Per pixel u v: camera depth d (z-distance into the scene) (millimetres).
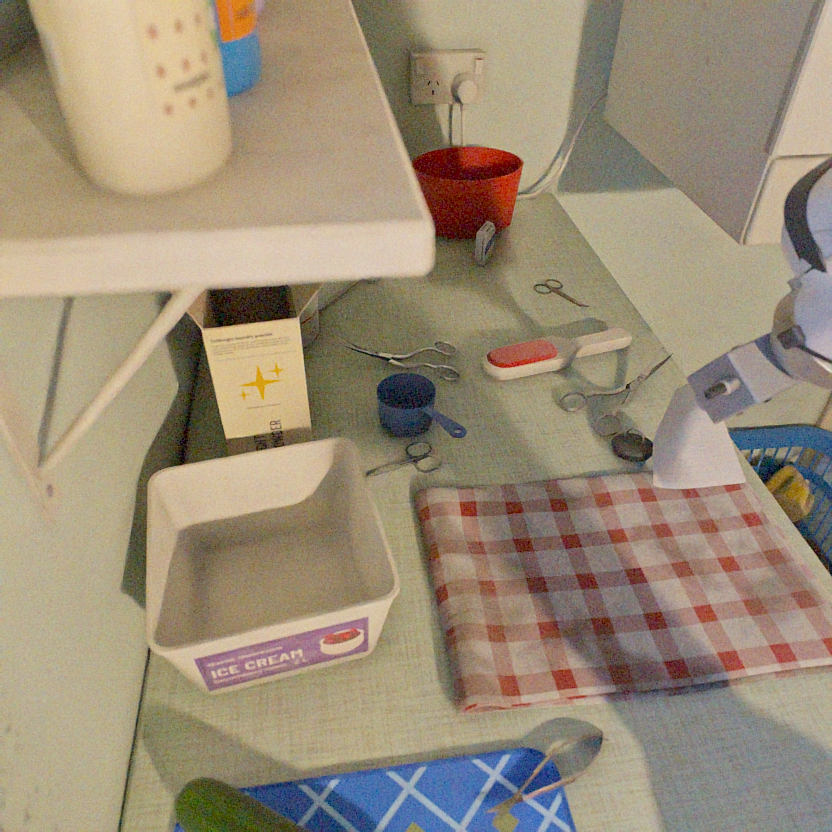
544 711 507
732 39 782
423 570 602
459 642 531
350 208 230
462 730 496
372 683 522
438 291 967
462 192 1031
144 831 442
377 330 889
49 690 365
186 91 222
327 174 252
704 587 586
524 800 453
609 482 676
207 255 217
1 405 330
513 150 1196
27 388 369
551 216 1162
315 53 387
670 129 932
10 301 357
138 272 218
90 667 424
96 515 456
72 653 399
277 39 411
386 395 755
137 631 523
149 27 204
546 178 1238
